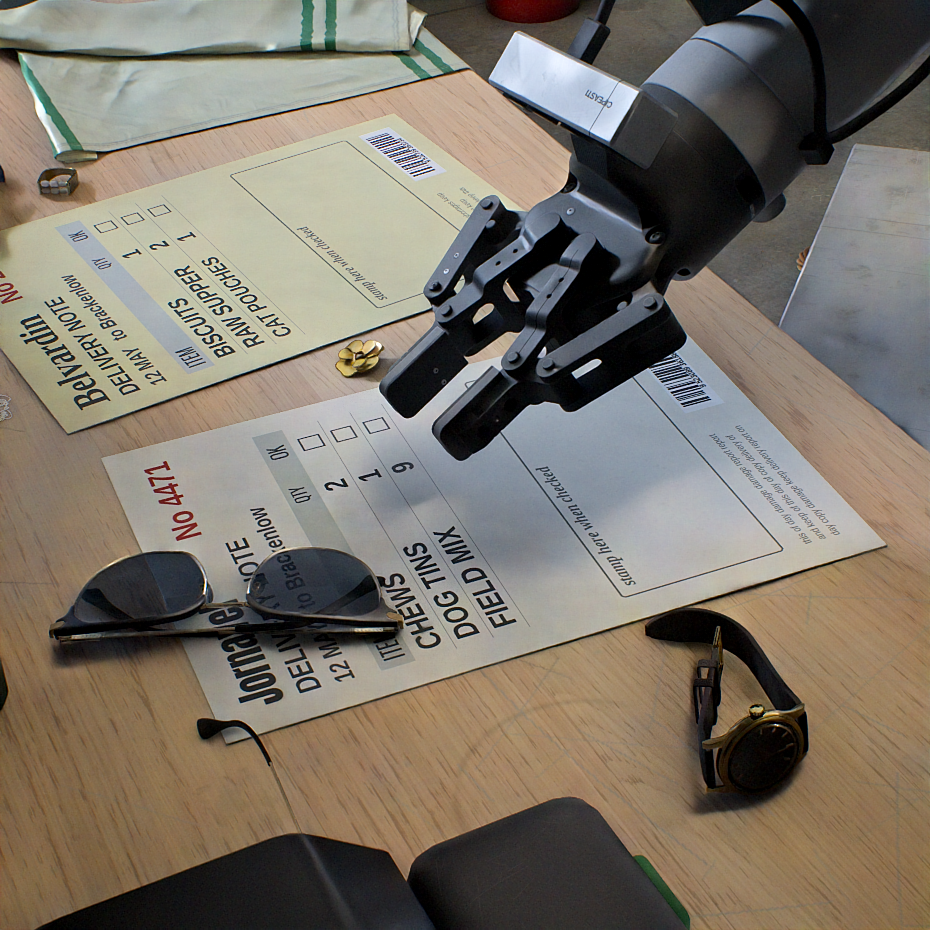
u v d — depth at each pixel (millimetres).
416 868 554
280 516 892
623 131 772
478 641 817
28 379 992
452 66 1267
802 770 752
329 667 808
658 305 795
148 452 937
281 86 1255
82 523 896
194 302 1046
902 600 829
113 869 726
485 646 815
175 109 1235
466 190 1133
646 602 833
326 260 1075
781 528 869
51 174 1164
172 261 1082
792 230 2564
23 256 1093
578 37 818
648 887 543
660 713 780
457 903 540
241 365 994
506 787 751
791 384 962
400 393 851
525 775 756
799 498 886
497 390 818
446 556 864
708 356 983
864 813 733
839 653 804
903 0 835
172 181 1157
